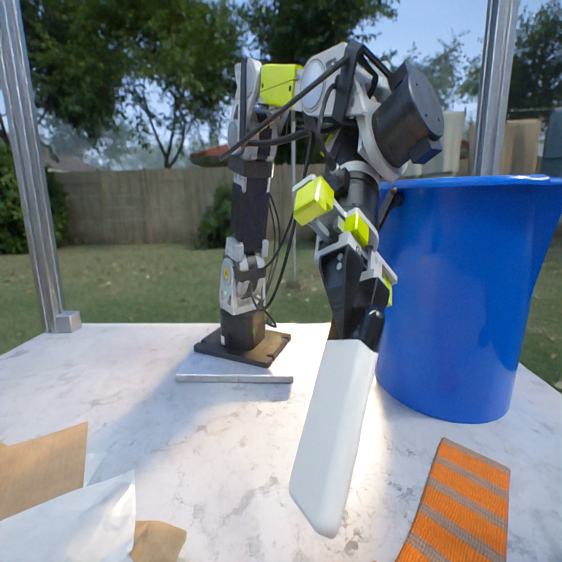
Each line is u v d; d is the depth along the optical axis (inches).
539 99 470.50
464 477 13.22
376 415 17.33
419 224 15.54
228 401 18.84
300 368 22.29
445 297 15.41
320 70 12.58
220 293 23.88
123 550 10.05
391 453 14.75
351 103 11.60
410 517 11.80
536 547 10.71
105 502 12.55
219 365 21.85
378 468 13.96
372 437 15.76
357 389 8.64
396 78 11.12
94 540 11.03
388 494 12.73
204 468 14.18
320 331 28.35
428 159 11.25
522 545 10.78
